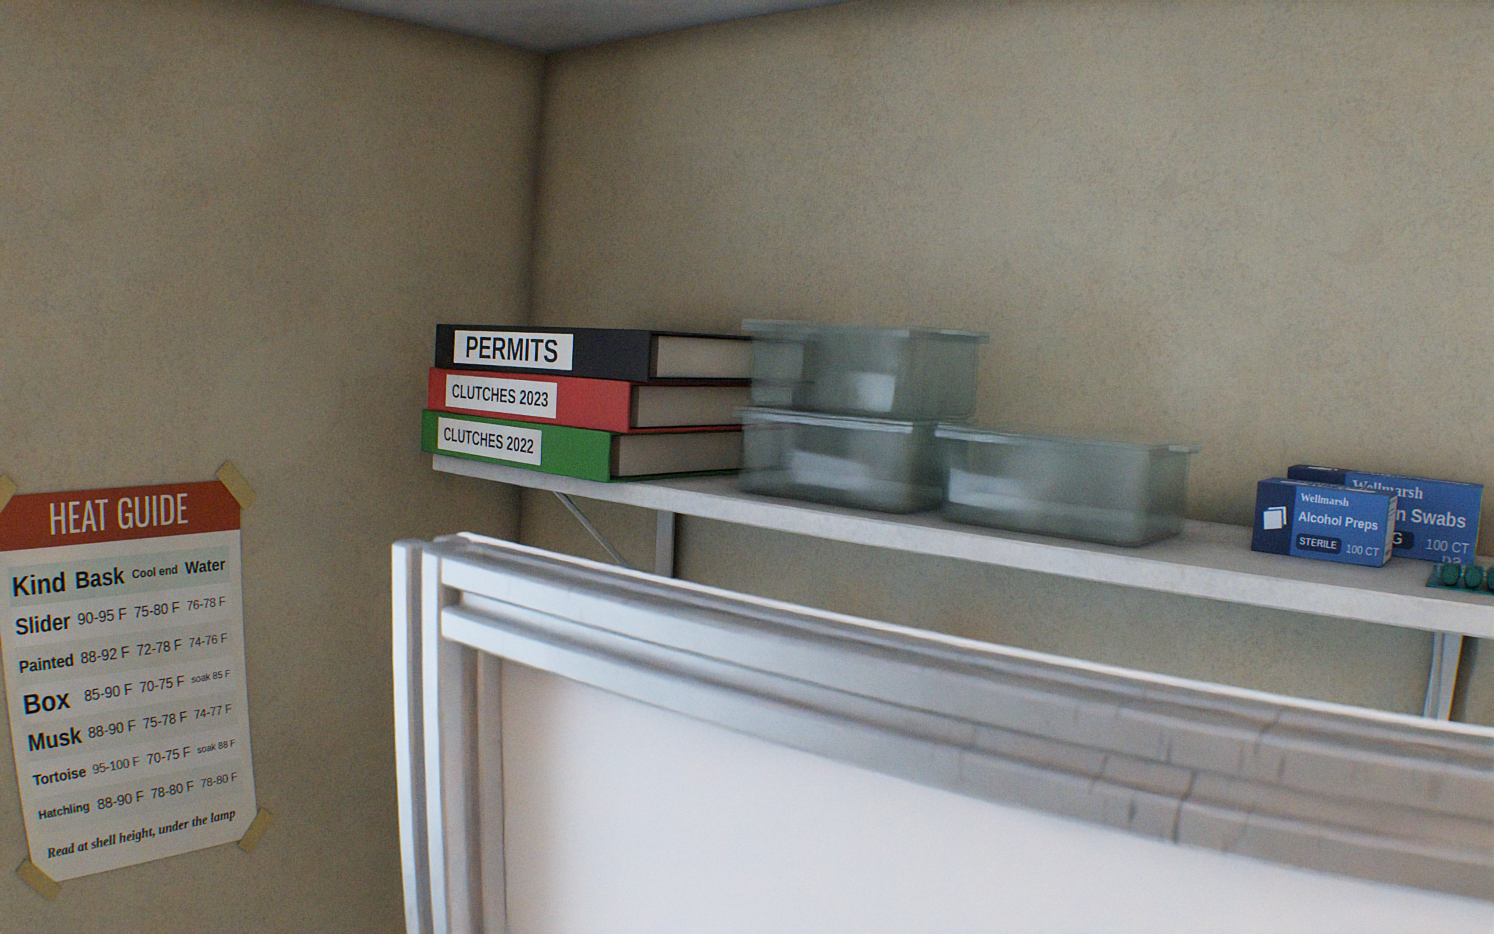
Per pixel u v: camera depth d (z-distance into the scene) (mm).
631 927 391
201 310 1148
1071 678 280
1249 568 744
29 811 1007
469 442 1170
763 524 966
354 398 1320
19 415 989
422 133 1351
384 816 1397
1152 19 993
